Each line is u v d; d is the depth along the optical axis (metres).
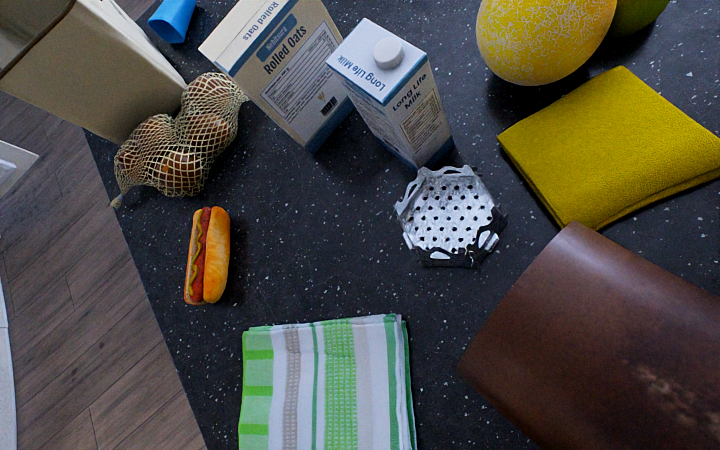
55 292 2.161
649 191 0.416
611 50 0.501
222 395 0.563
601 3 0.406
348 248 0.557
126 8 2.782
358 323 0.499
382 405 0.461
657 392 0.239
